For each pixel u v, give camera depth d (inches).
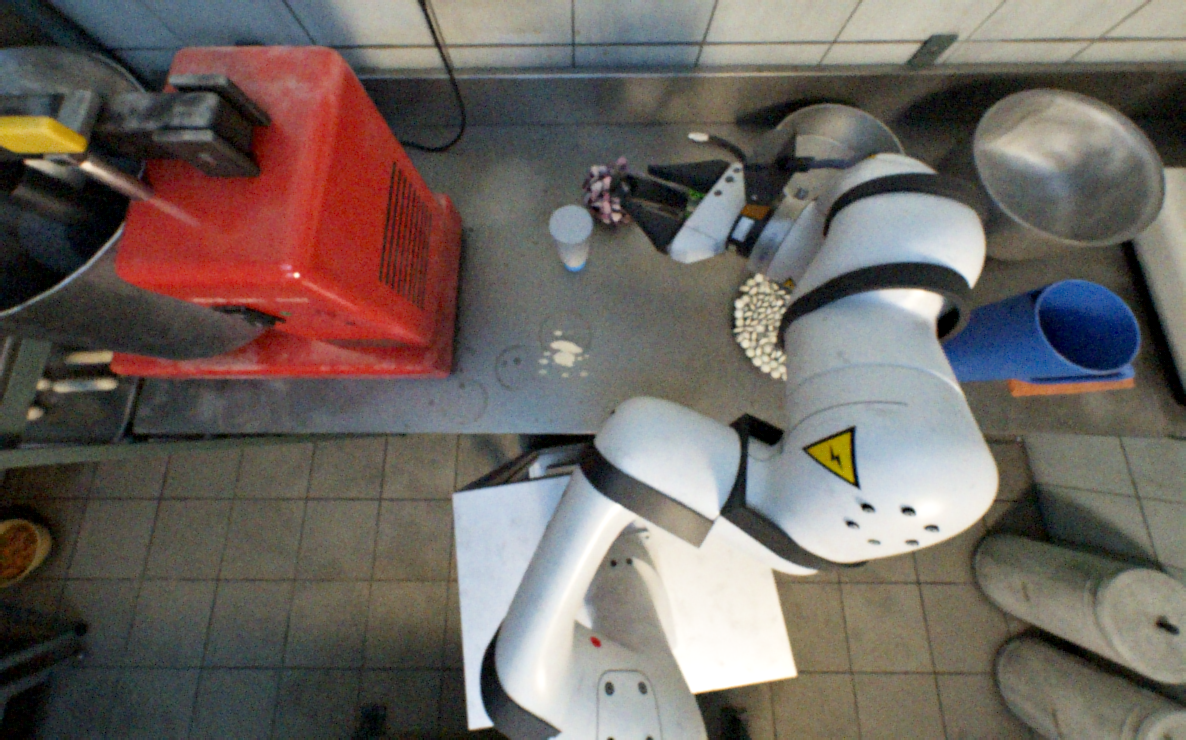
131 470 53.47
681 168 15.17
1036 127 21.63
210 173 9.55
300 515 51.92
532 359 21.11
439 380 20.90
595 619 14.23
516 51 20.37
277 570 50.42
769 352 20.50
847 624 48.35
